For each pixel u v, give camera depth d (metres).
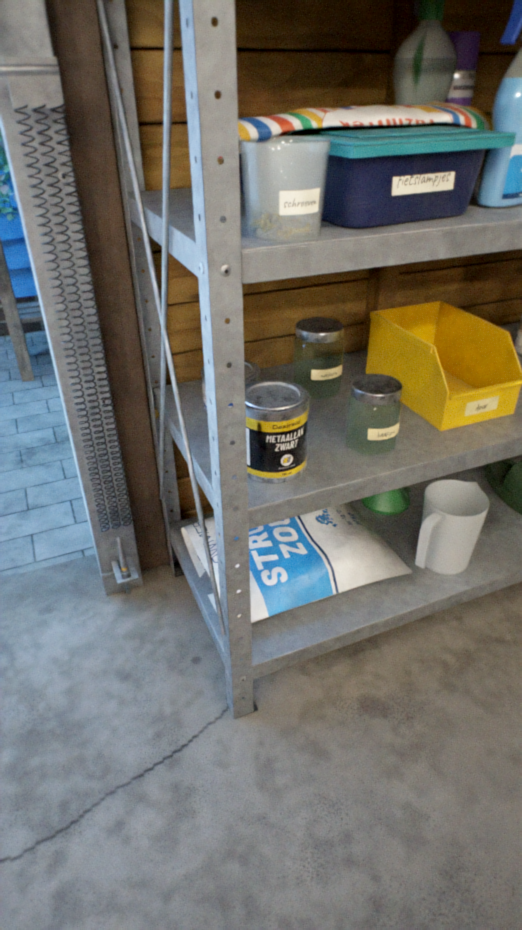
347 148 0.578
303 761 0.929
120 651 1.110
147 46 0.844
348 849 0.822
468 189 0.691
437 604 1.063
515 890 0.780
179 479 1.262
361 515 1.211
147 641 1.130
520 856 0.814
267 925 0.749
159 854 0.818
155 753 0.941
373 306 1.193
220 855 0.817
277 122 0.621
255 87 0.926
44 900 0.773
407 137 0.612
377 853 0.818
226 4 0.467
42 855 0.818
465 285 1.296
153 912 0.761
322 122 0.637
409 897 0.774
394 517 1.256
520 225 0.698
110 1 0.801
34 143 0.775
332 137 0.617
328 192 0.655
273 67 0.922
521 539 1.193
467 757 0.933
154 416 1.061
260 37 0.894
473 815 0.859
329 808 0.869
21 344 2.039
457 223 0.676
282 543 1.059
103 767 0.923
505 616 1.178
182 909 0.764
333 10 0.914
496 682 1.049
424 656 1.097
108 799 0.881
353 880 0.790
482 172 0.747
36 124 0.765
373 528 1.177
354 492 0.824
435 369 0.904
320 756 0.936
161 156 0.924
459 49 0.863
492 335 0.977
